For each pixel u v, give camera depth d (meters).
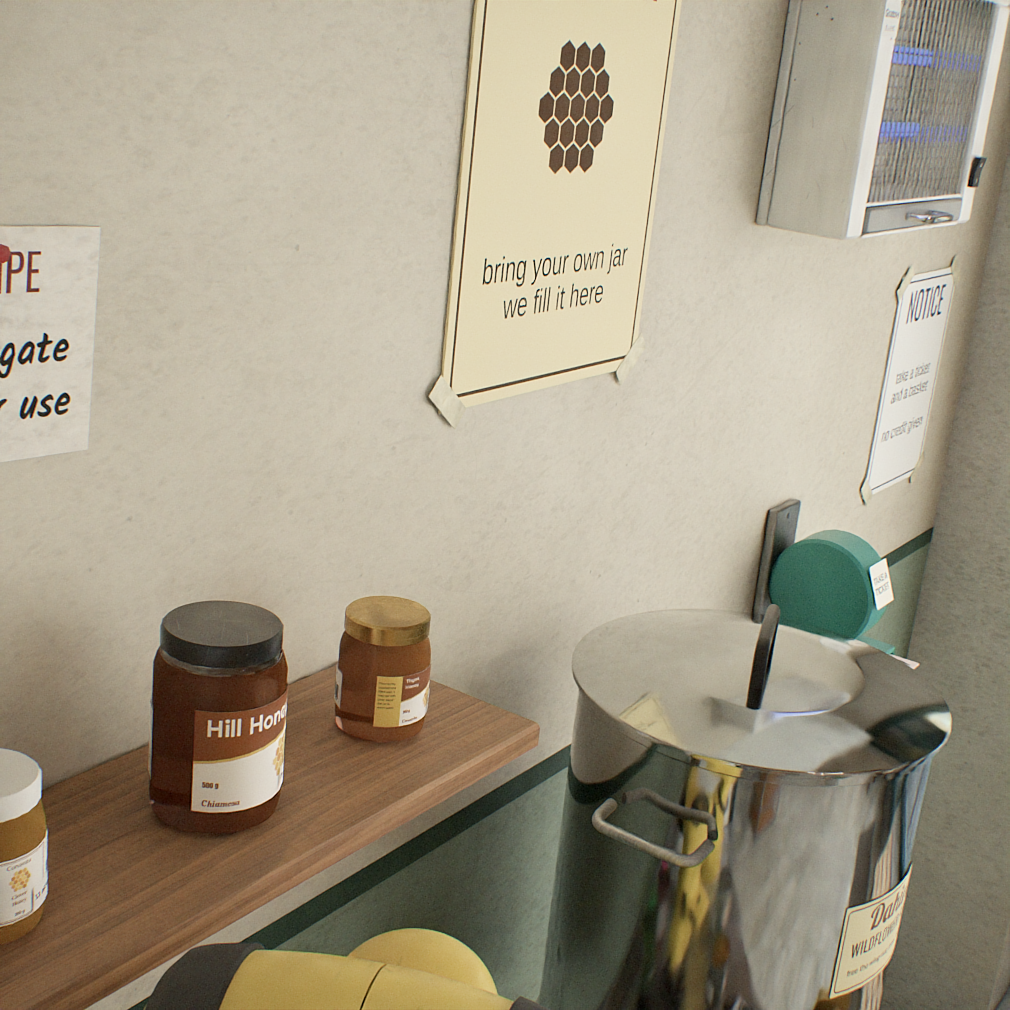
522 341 1.257
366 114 1.029
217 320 0.964
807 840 1.190
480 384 1.222
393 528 1.181
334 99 1.000
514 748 1.076
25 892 0.783
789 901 1.206
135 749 1.006
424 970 0.781
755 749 1.178
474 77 1.111
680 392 1.528
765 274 1.621
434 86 1.081
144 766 0.979
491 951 1.507
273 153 0.966
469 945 1.466
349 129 1.019
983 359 2.273
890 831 1.226
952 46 1.632
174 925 0.820
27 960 0.778
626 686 1.258
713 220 1.489
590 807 1.276
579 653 1.326
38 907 0.797
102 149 0.854
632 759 1.221
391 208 1.077
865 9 1.455
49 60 0.810
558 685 1.477
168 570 0.987
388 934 0.811
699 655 1.311
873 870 1.228
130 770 0.973
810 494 1.899
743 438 1.686
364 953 0.797
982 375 2.279
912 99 1.710
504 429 1.276
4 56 0.787
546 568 1.397
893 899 1.271
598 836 1.268
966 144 1.756
